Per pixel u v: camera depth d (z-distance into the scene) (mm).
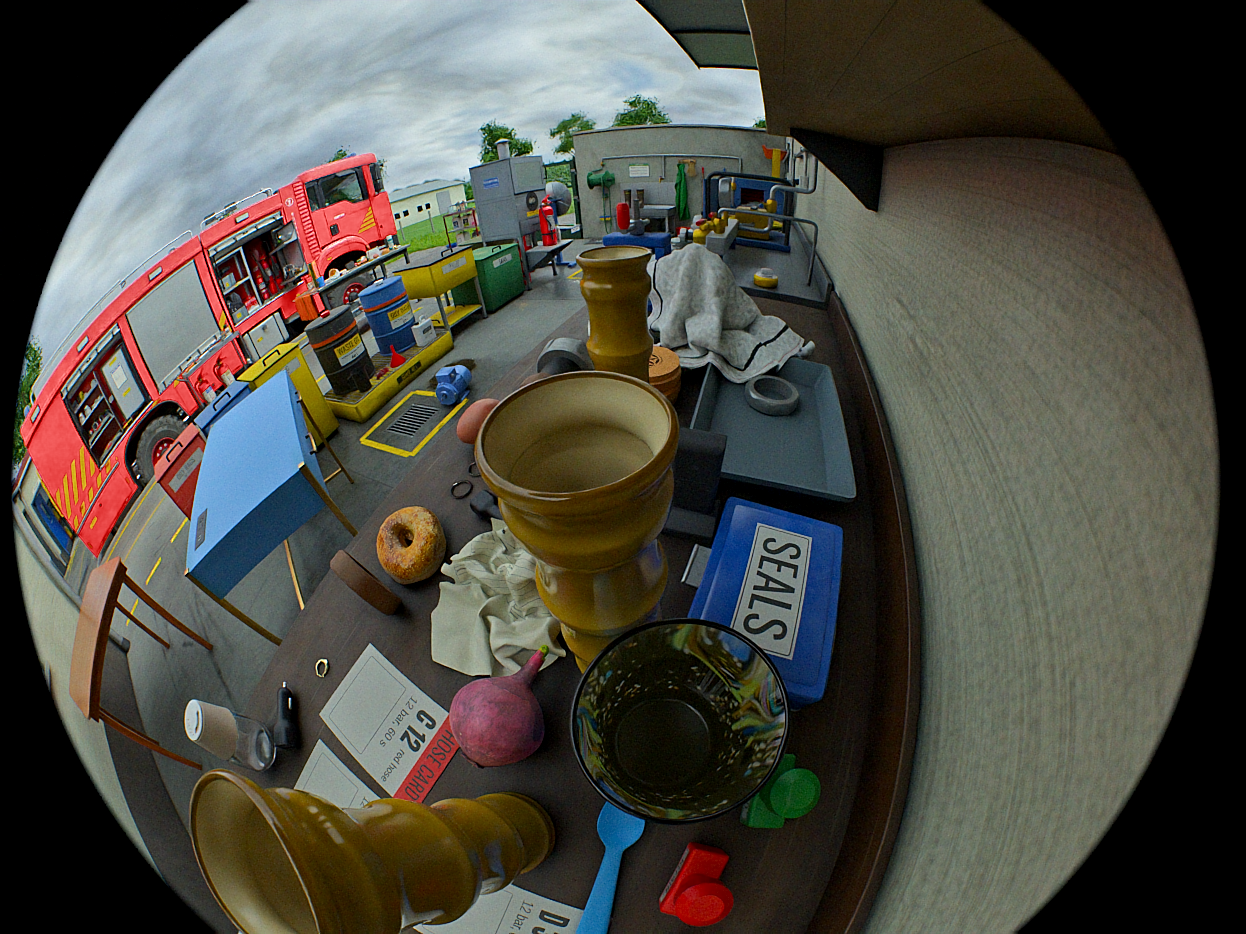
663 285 586
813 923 103
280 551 1432
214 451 819
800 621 258
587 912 139
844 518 380
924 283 303
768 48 114
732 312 574
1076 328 79
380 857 53
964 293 216
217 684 864
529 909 142
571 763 237
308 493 717
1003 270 147
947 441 257
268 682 258
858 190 432
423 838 83
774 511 336
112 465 1431
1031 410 135
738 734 183
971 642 160
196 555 499
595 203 5215
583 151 4532
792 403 493
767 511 337
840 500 357
